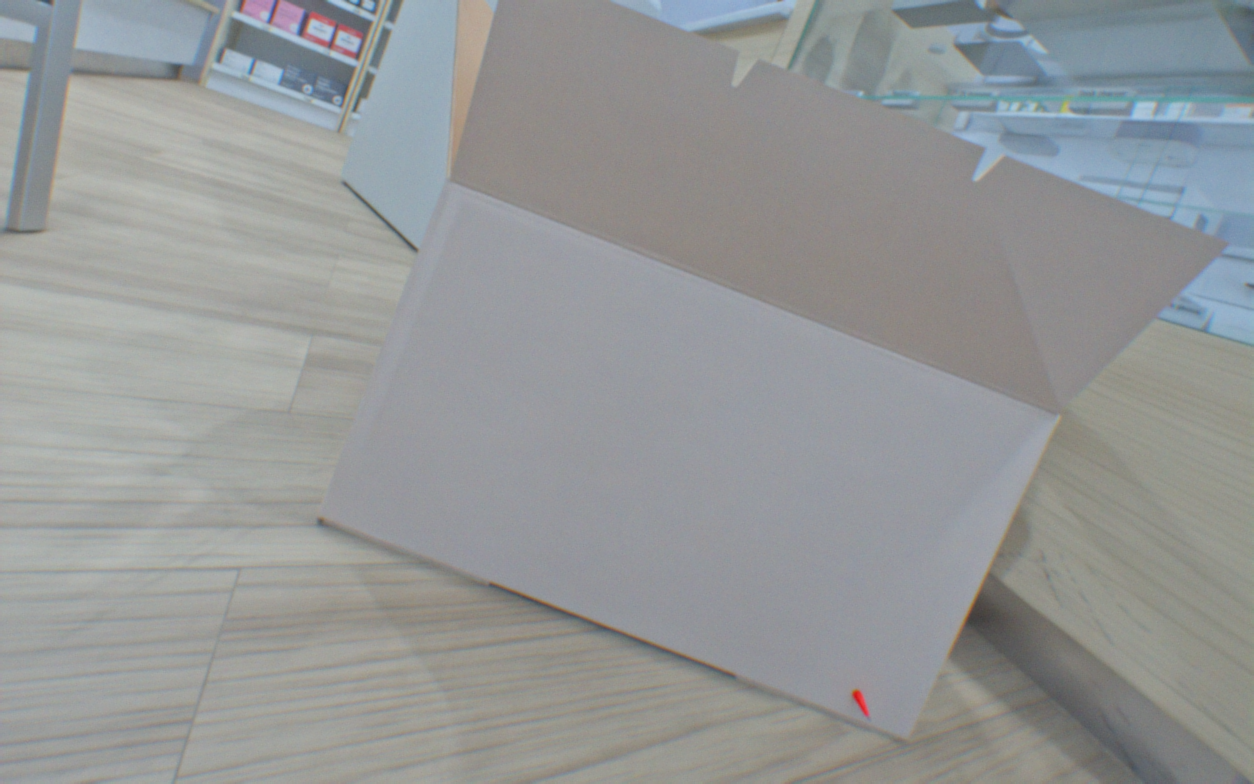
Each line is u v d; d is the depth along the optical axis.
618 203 0.362
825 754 0.362
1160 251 0.324
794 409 0.380
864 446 0.381
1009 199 0.325
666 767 0.315
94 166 0.955
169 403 0.451
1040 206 0.324
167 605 0.298
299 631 0.311
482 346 0.380
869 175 0.331
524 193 0.369
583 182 0.360
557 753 0.300
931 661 0.390
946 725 0.429
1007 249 0.337
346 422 0.516
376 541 0.392
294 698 0.278
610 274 0.376
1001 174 0.320
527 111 0.346
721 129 0.333
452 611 0.361
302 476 0.428
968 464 0.381
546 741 0.304
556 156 0.355
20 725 0.230
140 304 0.581
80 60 1.796
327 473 0.442
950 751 0.405
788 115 0.324
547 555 0.389
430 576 0.382
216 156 1.379
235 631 0.298
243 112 2.385
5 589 0.277
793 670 0.392
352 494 0.388
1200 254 0.322
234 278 0.729
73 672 0.254
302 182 1.462
